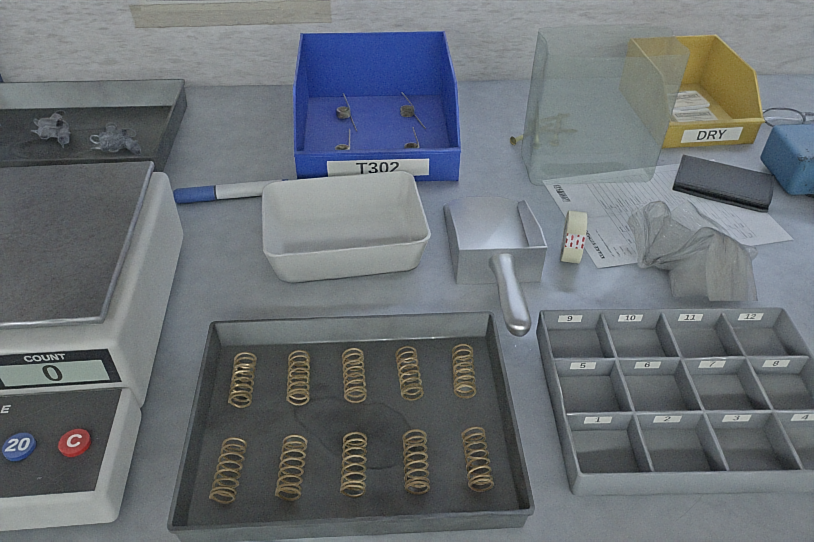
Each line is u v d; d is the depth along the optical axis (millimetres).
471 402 600
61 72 1022
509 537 510
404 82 996
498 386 603
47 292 541
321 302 693
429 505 528
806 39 1053
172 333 661
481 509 525
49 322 520
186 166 875
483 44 1029
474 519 499
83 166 674
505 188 843
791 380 617
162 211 668
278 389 610
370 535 511
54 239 590
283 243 756
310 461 556
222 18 981
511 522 507
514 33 1021
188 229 780
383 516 490
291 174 863
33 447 504
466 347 648
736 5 1011
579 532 514
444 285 713
